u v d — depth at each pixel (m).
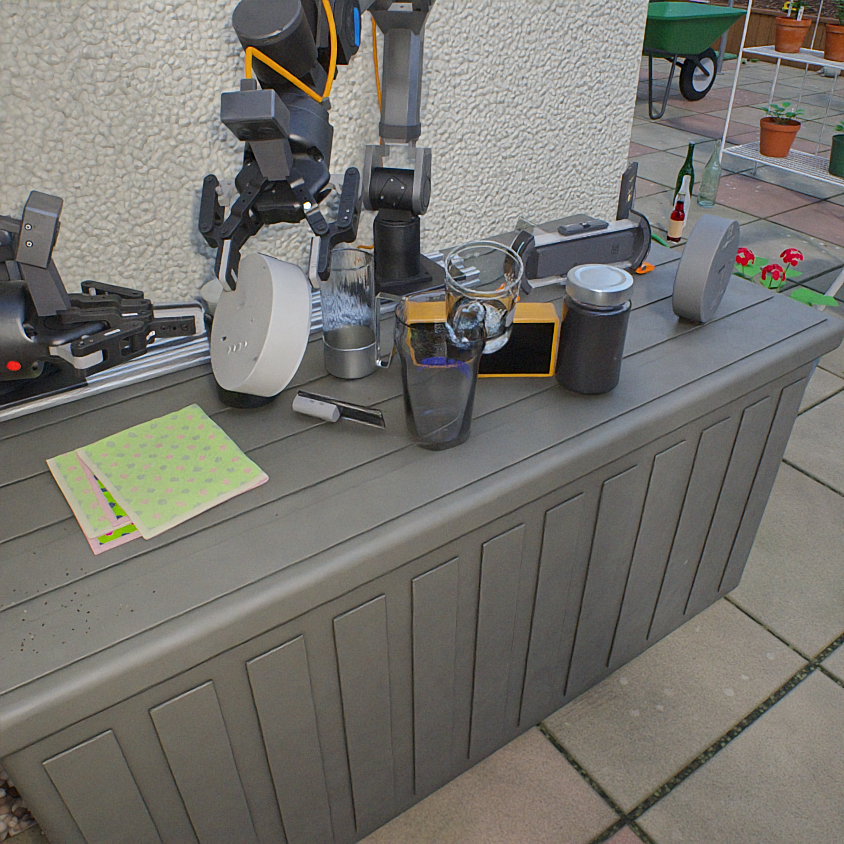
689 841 0.998
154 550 0.676
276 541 0.682
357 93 1.073
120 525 0.693
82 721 0.606
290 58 0.615
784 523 1.522
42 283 0.542
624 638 1.156
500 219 1.345
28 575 0.645
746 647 1.267
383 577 0.743
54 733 0.568
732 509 1.159
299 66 0.626
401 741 0.921
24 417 0.847
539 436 0.813
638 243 1.143
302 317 0.586
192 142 0.974
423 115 1.153
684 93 4.783
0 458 0.784
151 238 1.004
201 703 0.672
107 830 0.682
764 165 3.657
